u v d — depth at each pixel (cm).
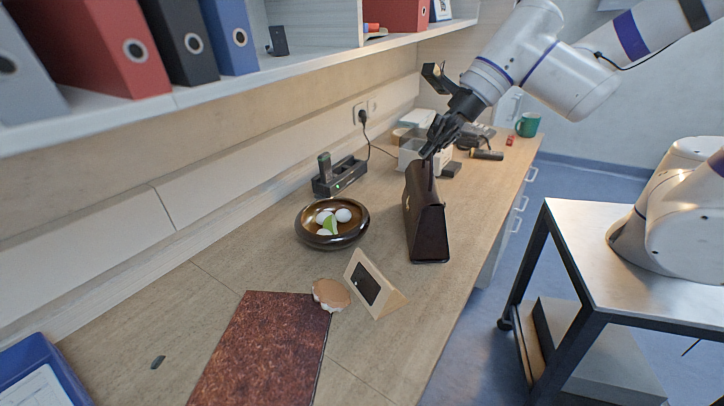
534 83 59.4
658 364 125.2
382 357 57.0
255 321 63.0
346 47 73.5
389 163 123.7
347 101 116.8
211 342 61.5
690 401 114.4
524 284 119.8
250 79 50.6
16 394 55.1
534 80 59.0
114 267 70.1
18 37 30.4
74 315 64.8
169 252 77.6
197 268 79.5
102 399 53.9
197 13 42.1
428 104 170.7
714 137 67.3
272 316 63.8
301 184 112.1
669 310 64.6
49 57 47.0
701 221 50.8
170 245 78.6
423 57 159.3
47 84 32.6
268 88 90.4
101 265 63.6
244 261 80.7
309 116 103.9
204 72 45.1
